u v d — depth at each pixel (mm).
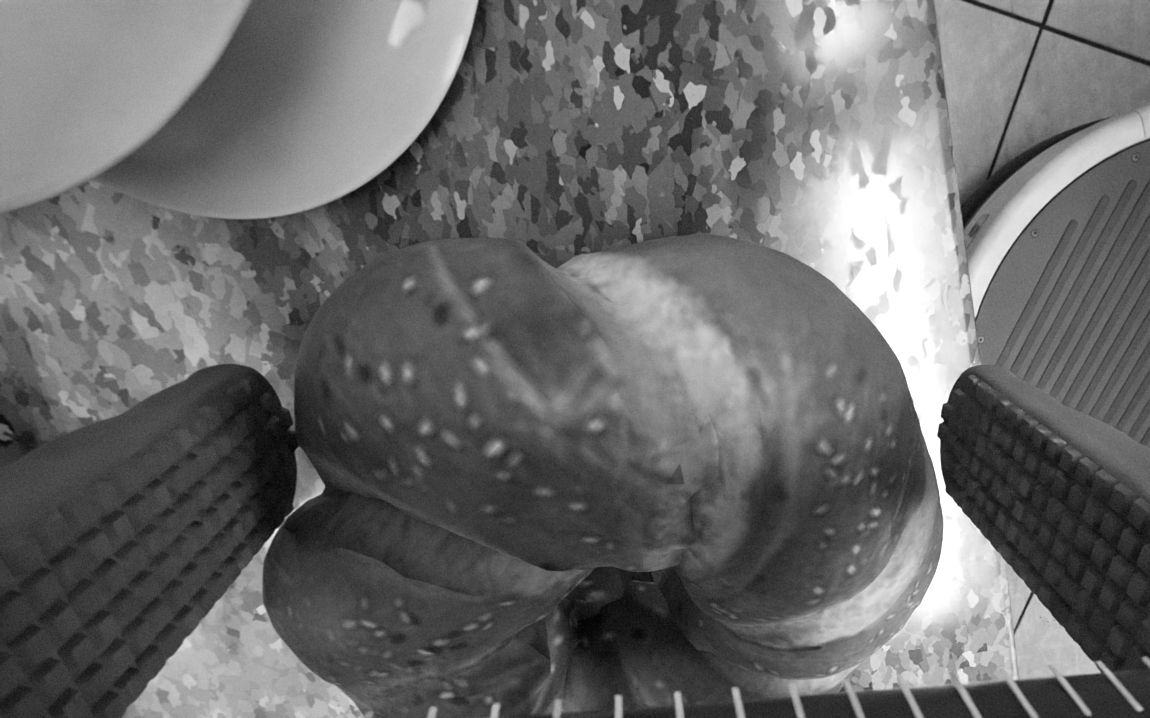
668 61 137
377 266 79
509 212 147
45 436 162
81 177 74
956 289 154
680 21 135
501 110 140
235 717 191
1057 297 746
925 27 136
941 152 144
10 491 58
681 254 84
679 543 93
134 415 73
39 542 57
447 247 79
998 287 742
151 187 121
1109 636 76
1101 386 783
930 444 167
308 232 147
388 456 78
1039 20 872
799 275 85
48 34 65
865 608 107
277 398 98
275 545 100
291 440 99
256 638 182
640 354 79
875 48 137
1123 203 713
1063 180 704
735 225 148
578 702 126
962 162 930
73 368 156
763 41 136
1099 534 78
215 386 84
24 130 69
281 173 119
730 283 82
